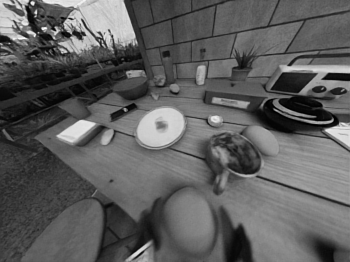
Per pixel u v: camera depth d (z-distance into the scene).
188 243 0.085
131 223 0.588
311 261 0.107
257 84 0.330
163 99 0.491
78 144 0.283
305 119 0.190
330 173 0.165
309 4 0.511
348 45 0.553
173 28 0.810
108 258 0.498
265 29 0.627
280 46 0.655
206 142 0.251
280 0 0.534
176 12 0.732
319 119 0.182
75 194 0.765
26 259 0.290
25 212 0.721
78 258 0.277
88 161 0.258
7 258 0.553
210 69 0.931
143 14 0.820
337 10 0.494
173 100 0.466
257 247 0.119
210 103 0.384
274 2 0.545
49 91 0.985
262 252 0.116
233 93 0.306
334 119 0.190
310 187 0.155
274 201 0.148
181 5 0.695
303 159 0.187
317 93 0.310
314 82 0.301
